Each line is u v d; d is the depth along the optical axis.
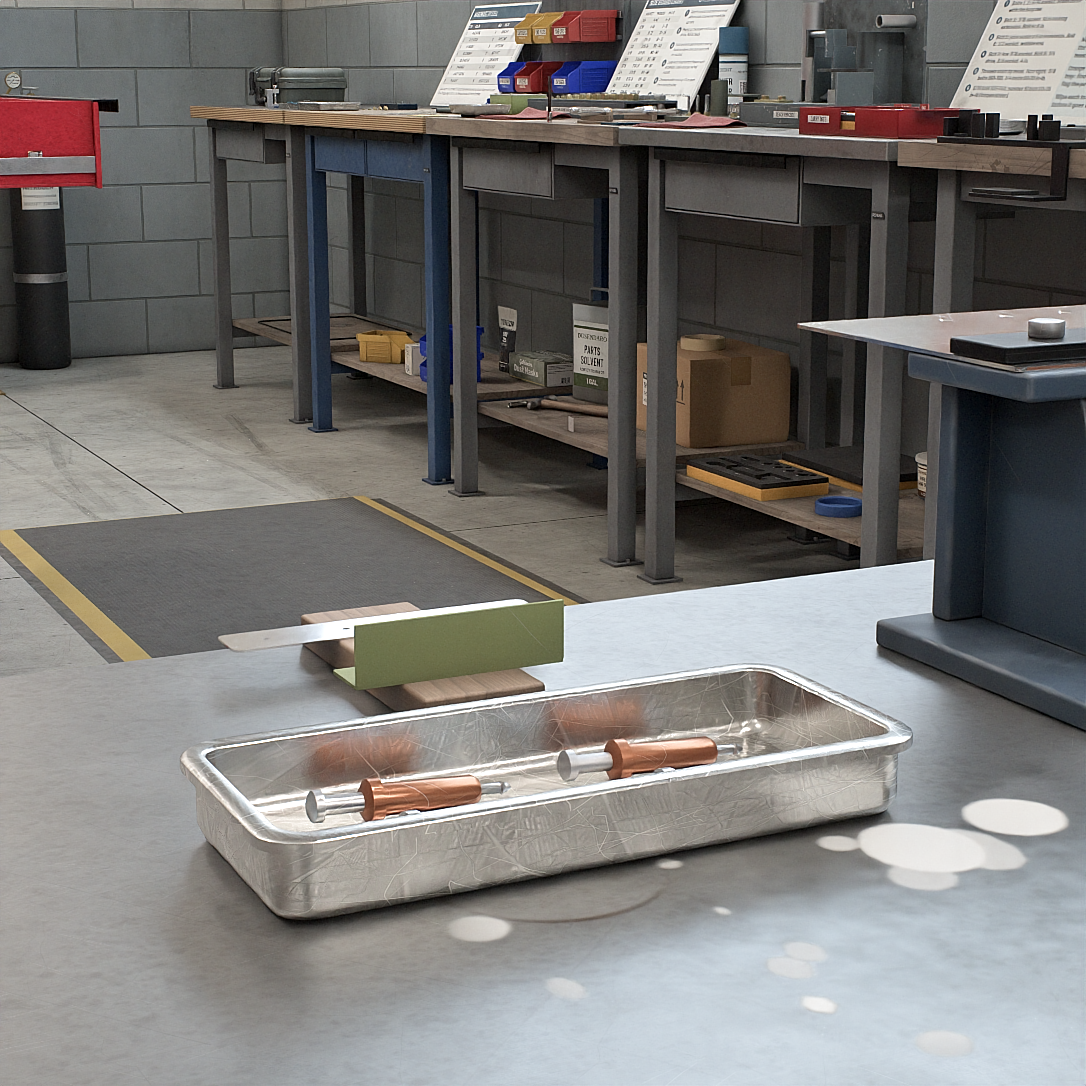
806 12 4.033
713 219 4.904
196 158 7.463
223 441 5.759
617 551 4.301
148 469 5.358
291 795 0.592
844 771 0.582
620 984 0.486
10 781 0.625
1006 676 0.702
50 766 0.638
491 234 6.046
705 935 0.513
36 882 0.547
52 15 7.143
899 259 3.355
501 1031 0.462
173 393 6.616
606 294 5.263
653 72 4.872
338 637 0.735
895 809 0.600
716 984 0.485
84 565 4.282
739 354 4.446
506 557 4.383
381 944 0.508
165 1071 0.444
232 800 0.536
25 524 4.712
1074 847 0.570
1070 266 3.780
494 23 5.773
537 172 4.479
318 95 6.408
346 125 5.351
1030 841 0.575
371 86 6.779
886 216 3.329
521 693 0.680
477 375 5.339
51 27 7.149
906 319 0.829
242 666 0.745
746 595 0.844
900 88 3.893
